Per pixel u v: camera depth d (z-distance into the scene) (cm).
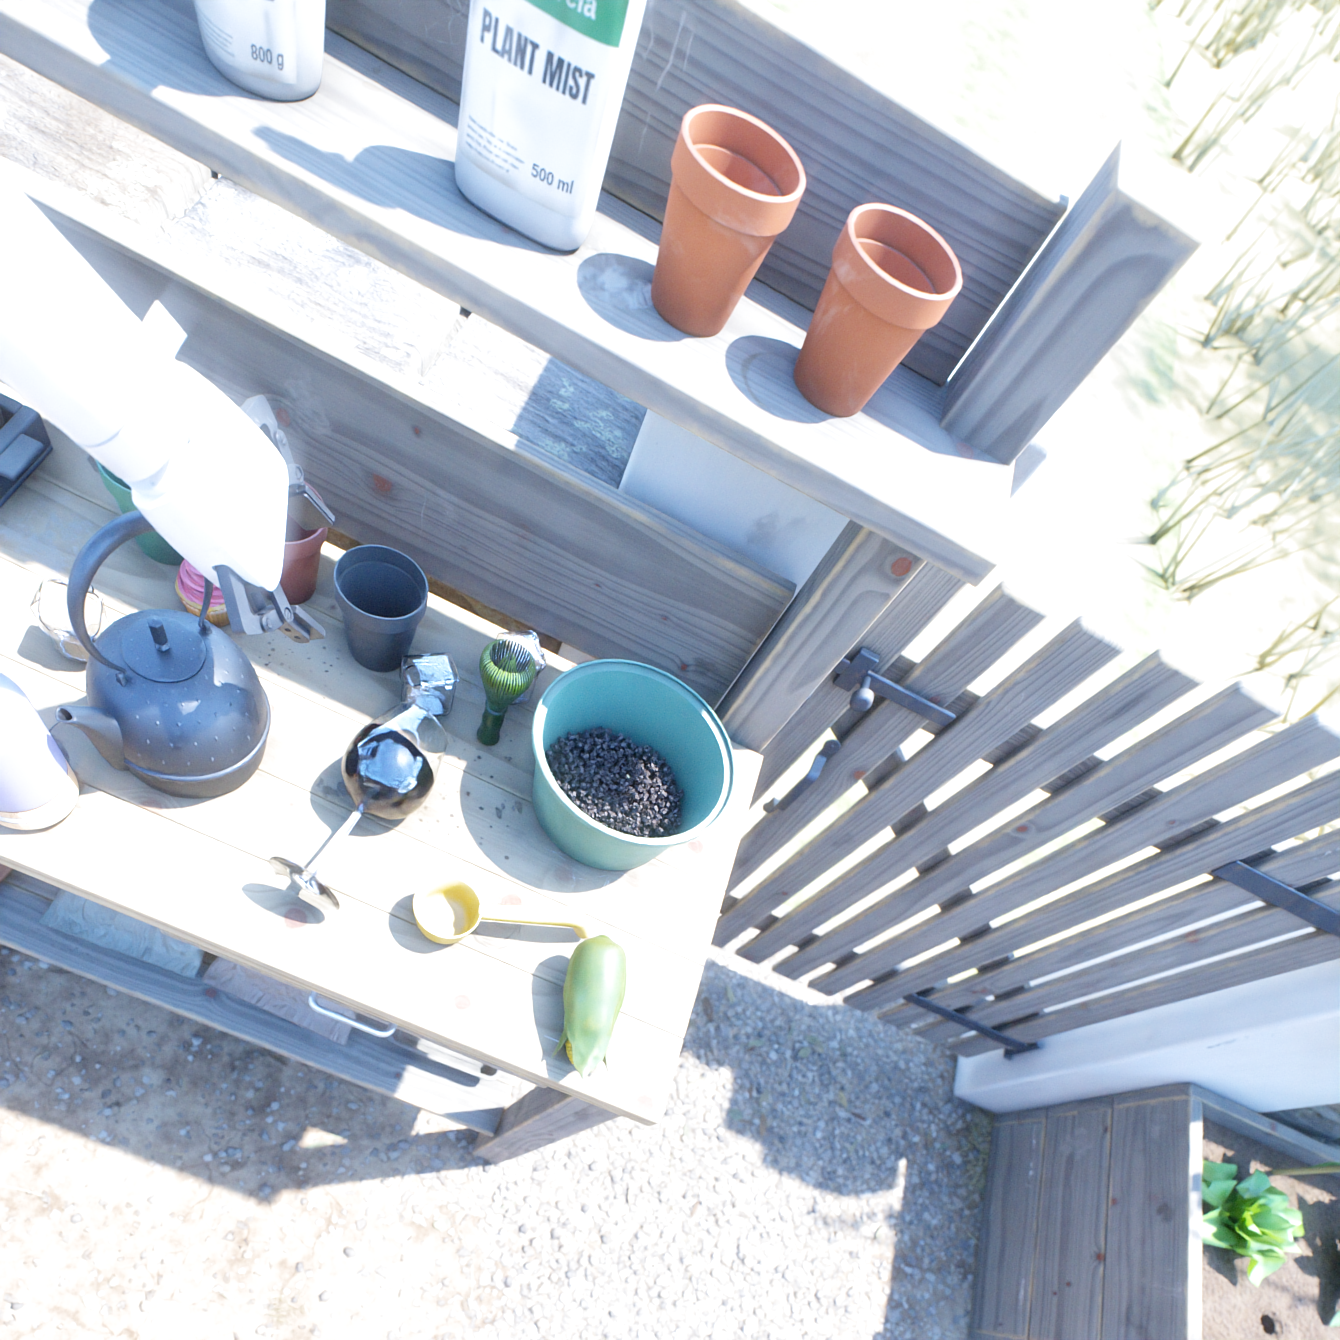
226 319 70.3
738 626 81.7
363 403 73.2
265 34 44.5
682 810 81.7
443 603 85.0
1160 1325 133.3
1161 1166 144.5
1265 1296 141.1
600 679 75.9
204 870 69.2
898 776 111.1
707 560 76.1
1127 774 98.2
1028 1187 171.4
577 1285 152.2
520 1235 152.3
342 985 69.4
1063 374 51.1
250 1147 144.1
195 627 62.6
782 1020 183.2
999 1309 165.8
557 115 44.0
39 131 78.9
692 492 76.7
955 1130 186.6
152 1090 142.5
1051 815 108.3
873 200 49.8
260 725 67.7
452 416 71.6
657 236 53.8
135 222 78.9
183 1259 135.7
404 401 71.7
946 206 49.0
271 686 76.4
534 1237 152.5
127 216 78.3
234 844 70.6
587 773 80.0
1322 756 87.7
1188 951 124.5
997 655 89.5
